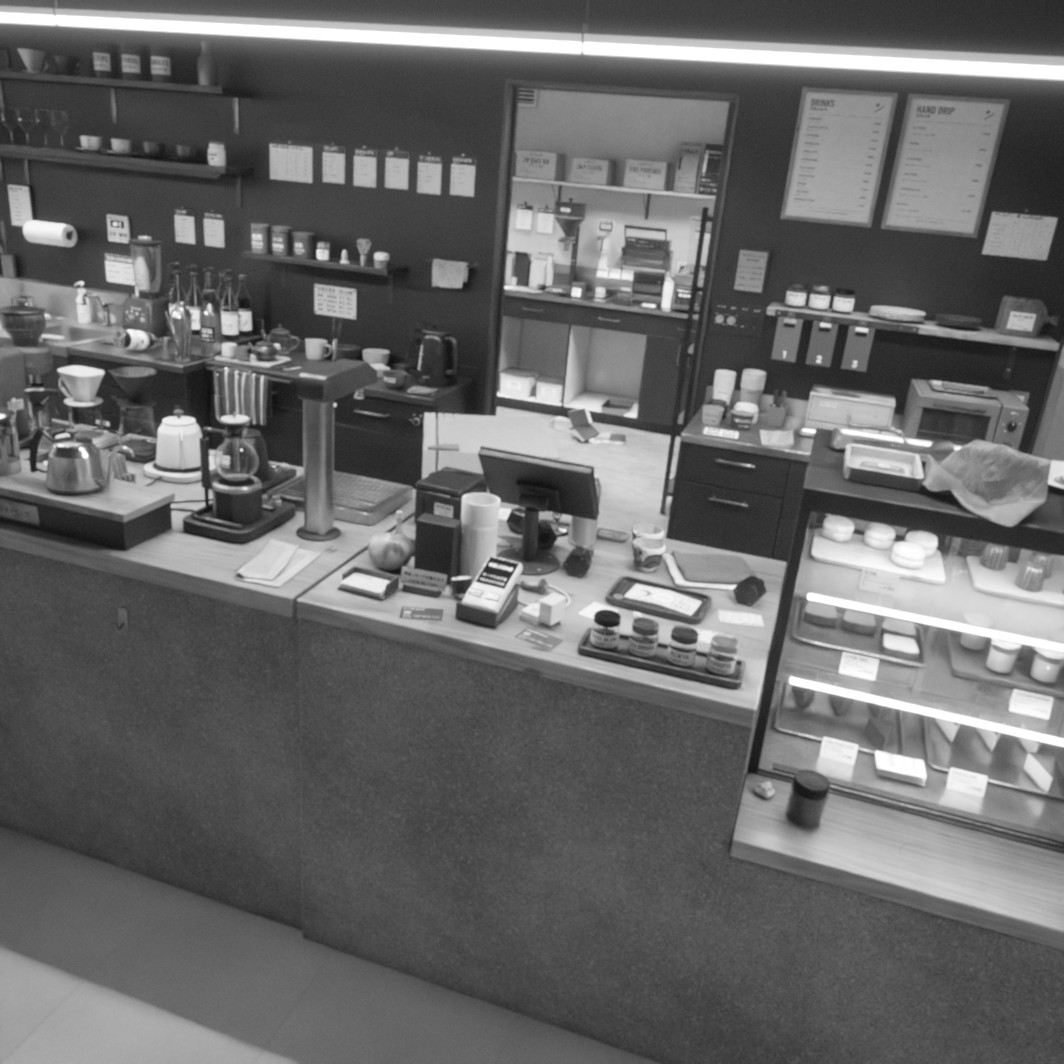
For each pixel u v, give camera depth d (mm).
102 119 4297
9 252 4711
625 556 2228
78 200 4480
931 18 3160
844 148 3356
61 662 2202
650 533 2264
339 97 3906
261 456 2408
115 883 2328
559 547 2247
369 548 2023
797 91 3358
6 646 2246
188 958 2135
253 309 4366
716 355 3752
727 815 1732
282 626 1951
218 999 2040
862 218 3410
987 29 3120
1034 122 3161
